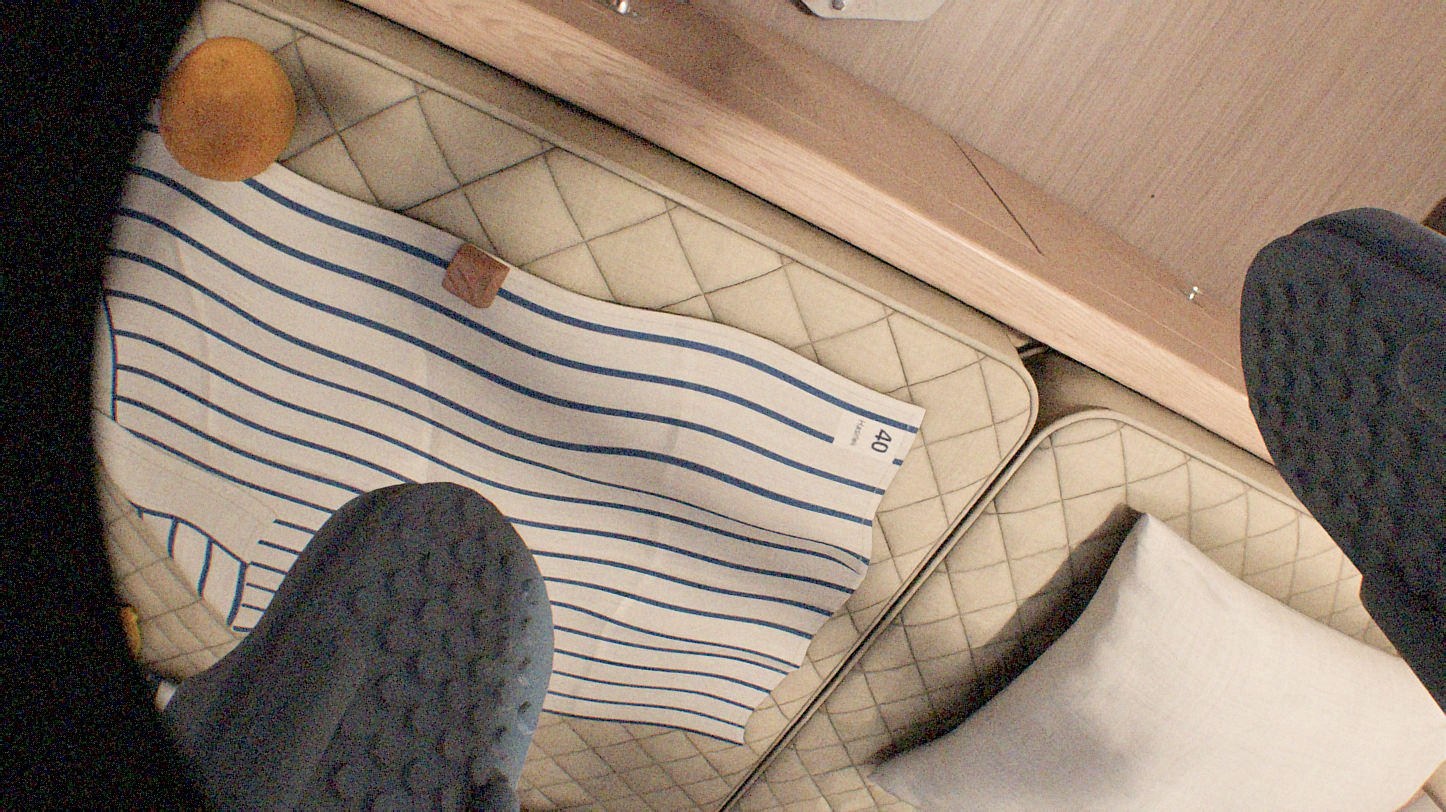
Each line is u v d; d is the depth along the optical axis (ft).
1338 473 0.191
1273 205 3.863
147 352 1.209
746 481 1.538
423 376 1.301
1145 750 1.698
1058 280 1.760
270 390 1.297
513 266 1.222
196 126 0.831
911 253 1.516
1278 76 3.455
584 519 1.561
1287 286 0.192
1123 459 1.660
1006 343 1.613
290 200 1.098
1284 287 0.193
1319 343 0.183
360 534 0.185
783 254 1.327
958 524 1.818
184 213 1.077
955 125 3.465
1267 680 1.677
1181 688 1.623
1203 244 3.961
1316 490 0.204
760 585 1.734
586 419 1.410
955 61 3.296
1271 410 0.220
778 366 1.387
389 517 0.192
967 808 1.952
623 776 2.211
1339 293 0.165
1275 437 0.223
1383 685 1.888
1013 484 1.696
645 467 1.472
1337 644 1.859
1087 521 1.751
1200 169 3.708
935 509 1.684
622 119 1.304
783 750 2.268
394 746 0.166
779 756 2.281
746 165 1.378
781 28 3.140
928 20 3.182
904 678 2.039
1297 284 0.188
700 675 1.911
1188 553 1.656
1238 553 1.888
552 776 2.179
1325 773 1.794
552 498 1.519
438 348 1.291
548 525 1.561
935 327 1.445
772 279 1.323
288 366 1.271
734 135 1.343
